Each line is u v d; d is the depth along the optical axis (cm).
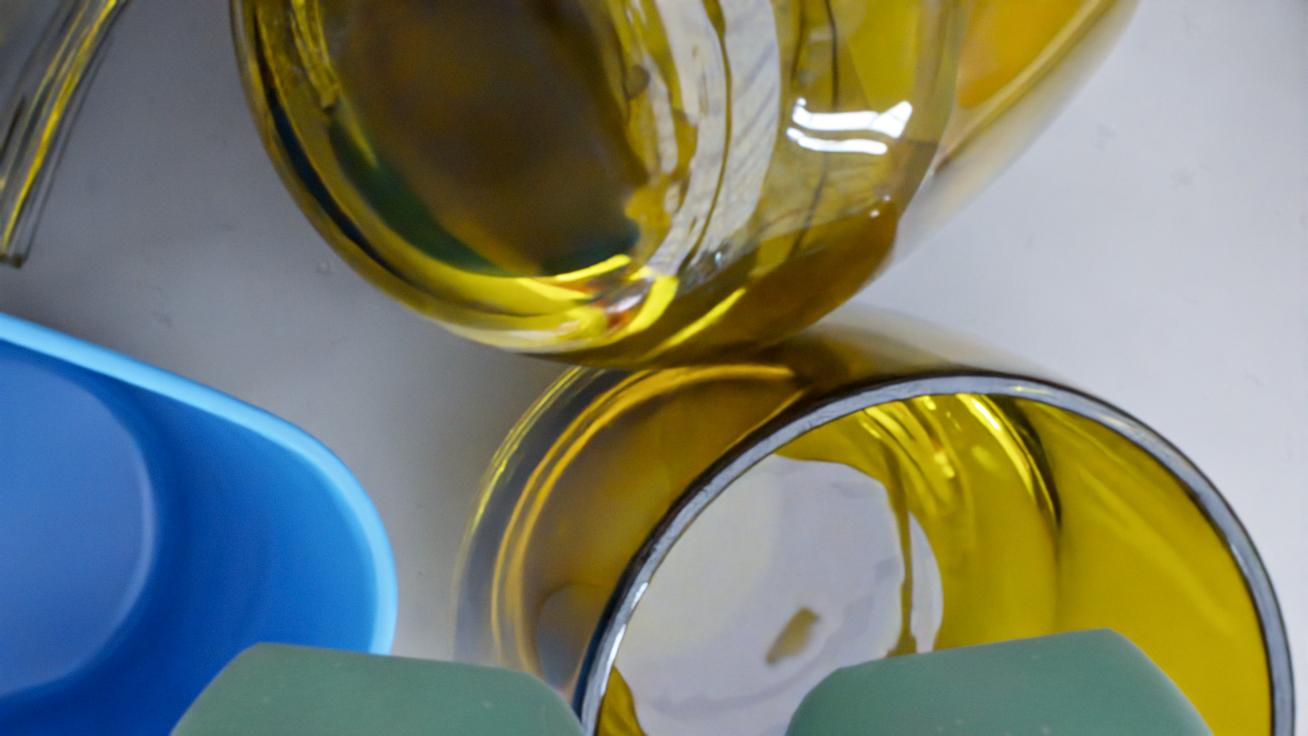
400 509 35.9
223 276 35.1
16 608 34.7
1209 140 37.9
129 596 35.0
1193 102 37.8
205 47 34.8
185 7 34.7
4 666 34.7
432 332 35.8
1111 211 37.7
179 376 25.2
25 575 34.7
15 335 24.8
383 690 10.6
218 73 34.9
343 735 10.4
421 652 36.2
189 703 31.6
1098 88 37.5
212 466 31.9
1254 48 37.9
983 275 37.4
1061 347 37.7
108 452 34.8
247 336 35.3
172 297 35.0
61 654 34.9
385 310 35.6
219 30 34.8
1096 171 37.6
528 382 36.1
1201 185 37.9
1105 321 37.8
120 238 34.8
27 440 34.5
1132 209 37.8
